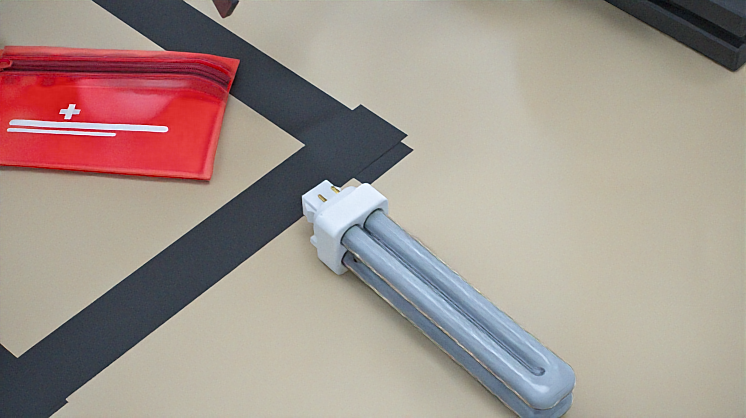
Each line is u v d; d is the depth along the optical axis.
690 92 0.801
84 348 0.701
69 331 0.708
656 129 0.783
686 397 0.672
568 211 0.748
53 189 0.770
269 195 0.762
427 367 0.688
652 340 0.693
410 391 0.679
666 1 0.824
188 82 0.797
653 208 0.747
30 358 0.699
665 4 0.823
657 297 0.710
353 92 0.810
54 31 0.852
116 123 0.785
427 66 0.821
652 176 0.761
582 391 0.676
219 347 0.699
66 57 0.818
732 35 0.803
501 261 0.728
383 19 0.848
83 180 0.774
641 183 0.758
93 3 0.867
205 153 0.773
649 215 0.744
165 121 0.784
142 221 0.753
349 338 0.700
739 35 0.790
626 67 0.815
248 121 0.798
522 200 0.754
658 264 0.723
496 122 0.791
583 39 0.831
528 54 0.825
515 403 0.660
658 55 0.821
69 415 0.677
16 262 0.738
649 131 0.782
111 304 0.718
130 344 0.702
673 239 0.733
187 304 0.717
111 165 0.770
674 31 0.823
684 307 0.705
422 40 0.836
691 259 0.724
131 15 0.858
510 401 0.662
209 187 0.767
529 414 0.656
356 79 0.817
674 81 0.807
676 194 0.753
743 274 0.717
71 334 0.707
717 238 0.733
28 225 0.754
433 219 0.747
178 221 0.752
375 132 0.789
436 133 0.787
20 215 0.759
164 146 0.774
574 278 0.719
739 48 0.798
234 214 0.754
